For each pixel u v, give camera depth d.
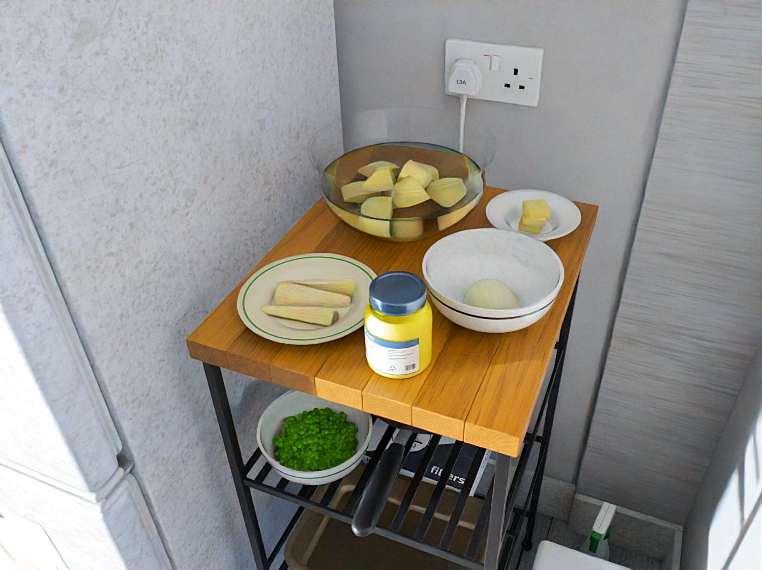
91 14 0.601
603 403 1.284
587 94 0.984
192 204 0.796
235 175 0.865
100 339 0.702
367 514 0.788
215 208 0.841
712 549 1.066
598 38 0.934
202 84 0.765
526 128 1.051
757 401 1.002
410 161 0.934
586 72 0.967
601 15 0.916
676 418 1.235
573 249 0.891
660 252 1.060
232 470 0.921
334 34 1.027
